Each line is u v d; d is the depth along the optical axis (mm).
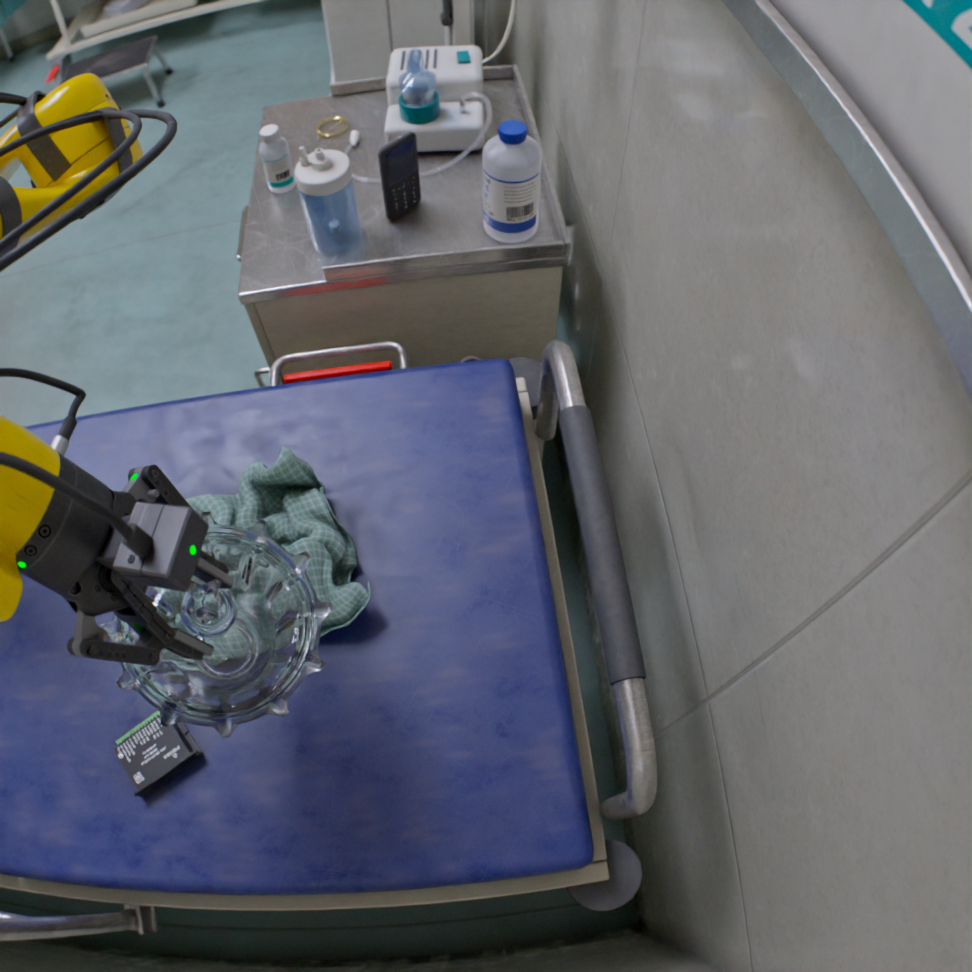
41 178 472
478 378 864
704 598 779
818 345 467
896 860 389
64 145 458
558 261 930
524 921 1275
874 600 428
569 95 1078
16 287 2028
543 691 703
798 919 539
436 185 989
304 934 1253
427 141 995
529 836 640
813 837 520
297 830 639
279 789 657
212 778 659
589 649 1528
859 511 440
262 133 902
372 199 977
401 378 865
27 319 1960
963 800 322
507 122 808
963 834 318
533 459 914
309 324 988
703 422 724
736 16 354
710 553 747
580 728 769
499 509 790
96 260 2058
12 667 700
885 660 416
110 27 2423
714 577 741
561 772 667
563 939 1256
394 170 885
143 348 1890
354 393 856
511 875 627
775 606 590
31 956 926
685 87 609
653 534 966
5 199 377
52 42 2886
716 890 779
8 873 598
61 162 463
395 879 621
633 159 815
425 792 659
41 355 1893
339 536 740
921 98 239
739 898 697
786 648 572
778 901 588
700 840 842
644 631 1068
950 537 341
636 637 615
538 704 697
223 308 1945
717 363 664
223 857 623
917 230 248
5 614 328
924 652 370
